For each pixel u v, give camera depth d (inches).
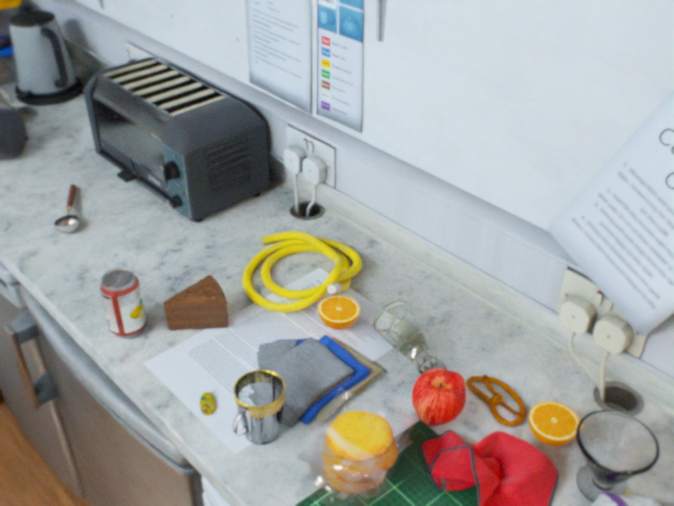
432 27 47.76
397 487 40.68
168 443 46.06
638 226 40.39
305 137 59.11
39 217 62.57
